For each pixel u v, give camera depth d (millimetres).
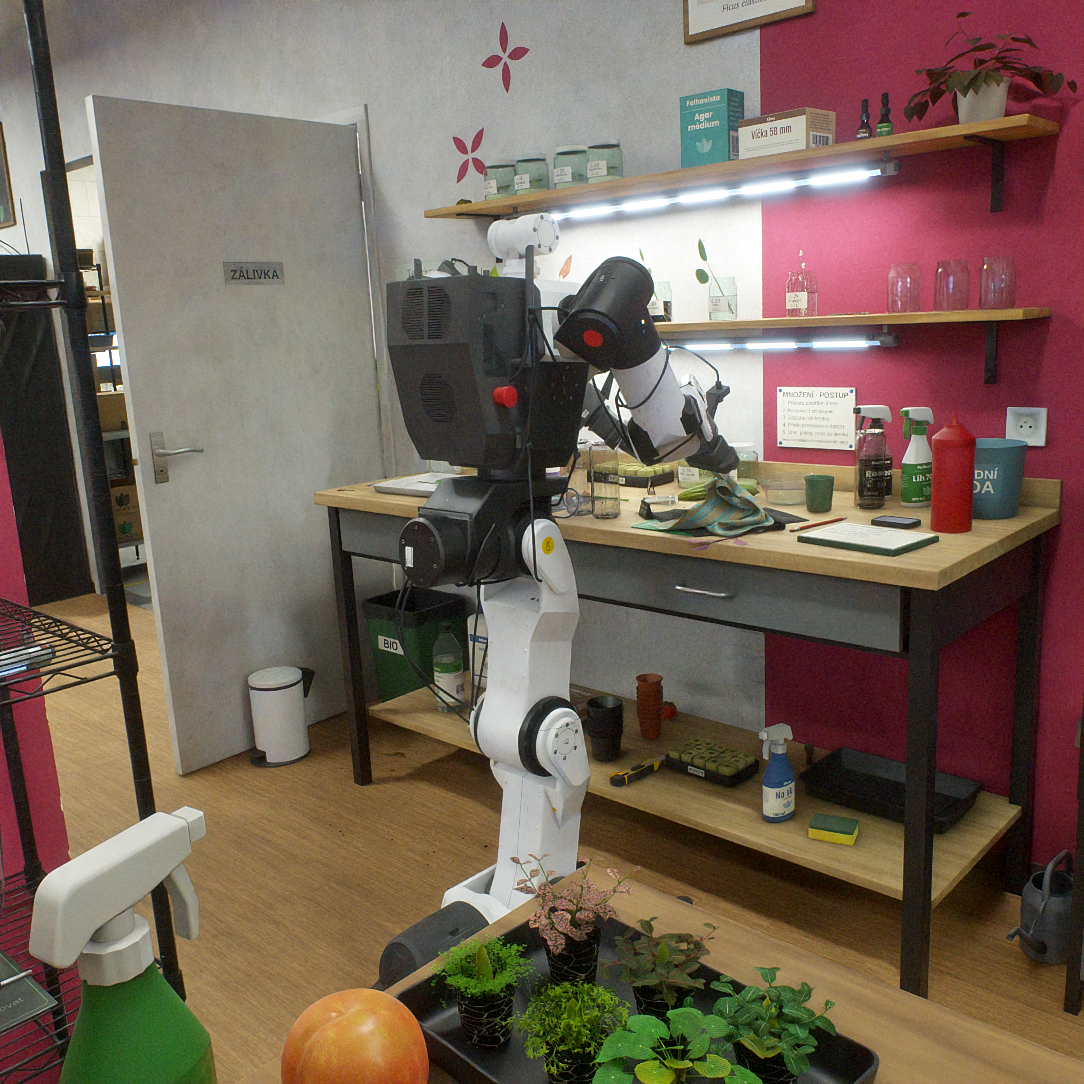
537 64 2960
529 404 1644
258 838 2867
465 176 3235
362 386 3665
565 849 1929
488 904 1853
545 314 1620
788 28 2437
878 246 2392
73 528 5631
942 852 2176
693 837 2745
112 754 3500
